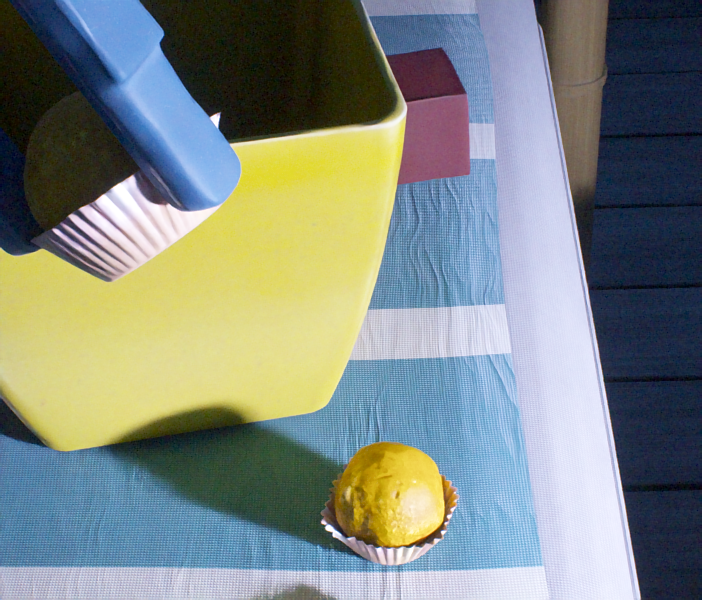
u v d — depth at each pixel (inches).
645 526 51.70
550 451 24.53
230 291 22.13
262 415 24.91
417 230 29.10
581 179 45.44
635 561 50.51
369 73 22.37
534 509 23.38
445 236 28.91
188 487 24.08
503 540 22.91
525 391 25.60
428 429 24.82
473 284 27.72
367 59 22.38
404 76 29.77
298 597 22.20
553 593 22.20
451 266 28.17
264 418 25.01
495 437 24.62
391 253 28.57
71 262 13.66
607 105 72.75
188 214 13.27
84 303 21.71
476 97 32.88
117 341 22.53
